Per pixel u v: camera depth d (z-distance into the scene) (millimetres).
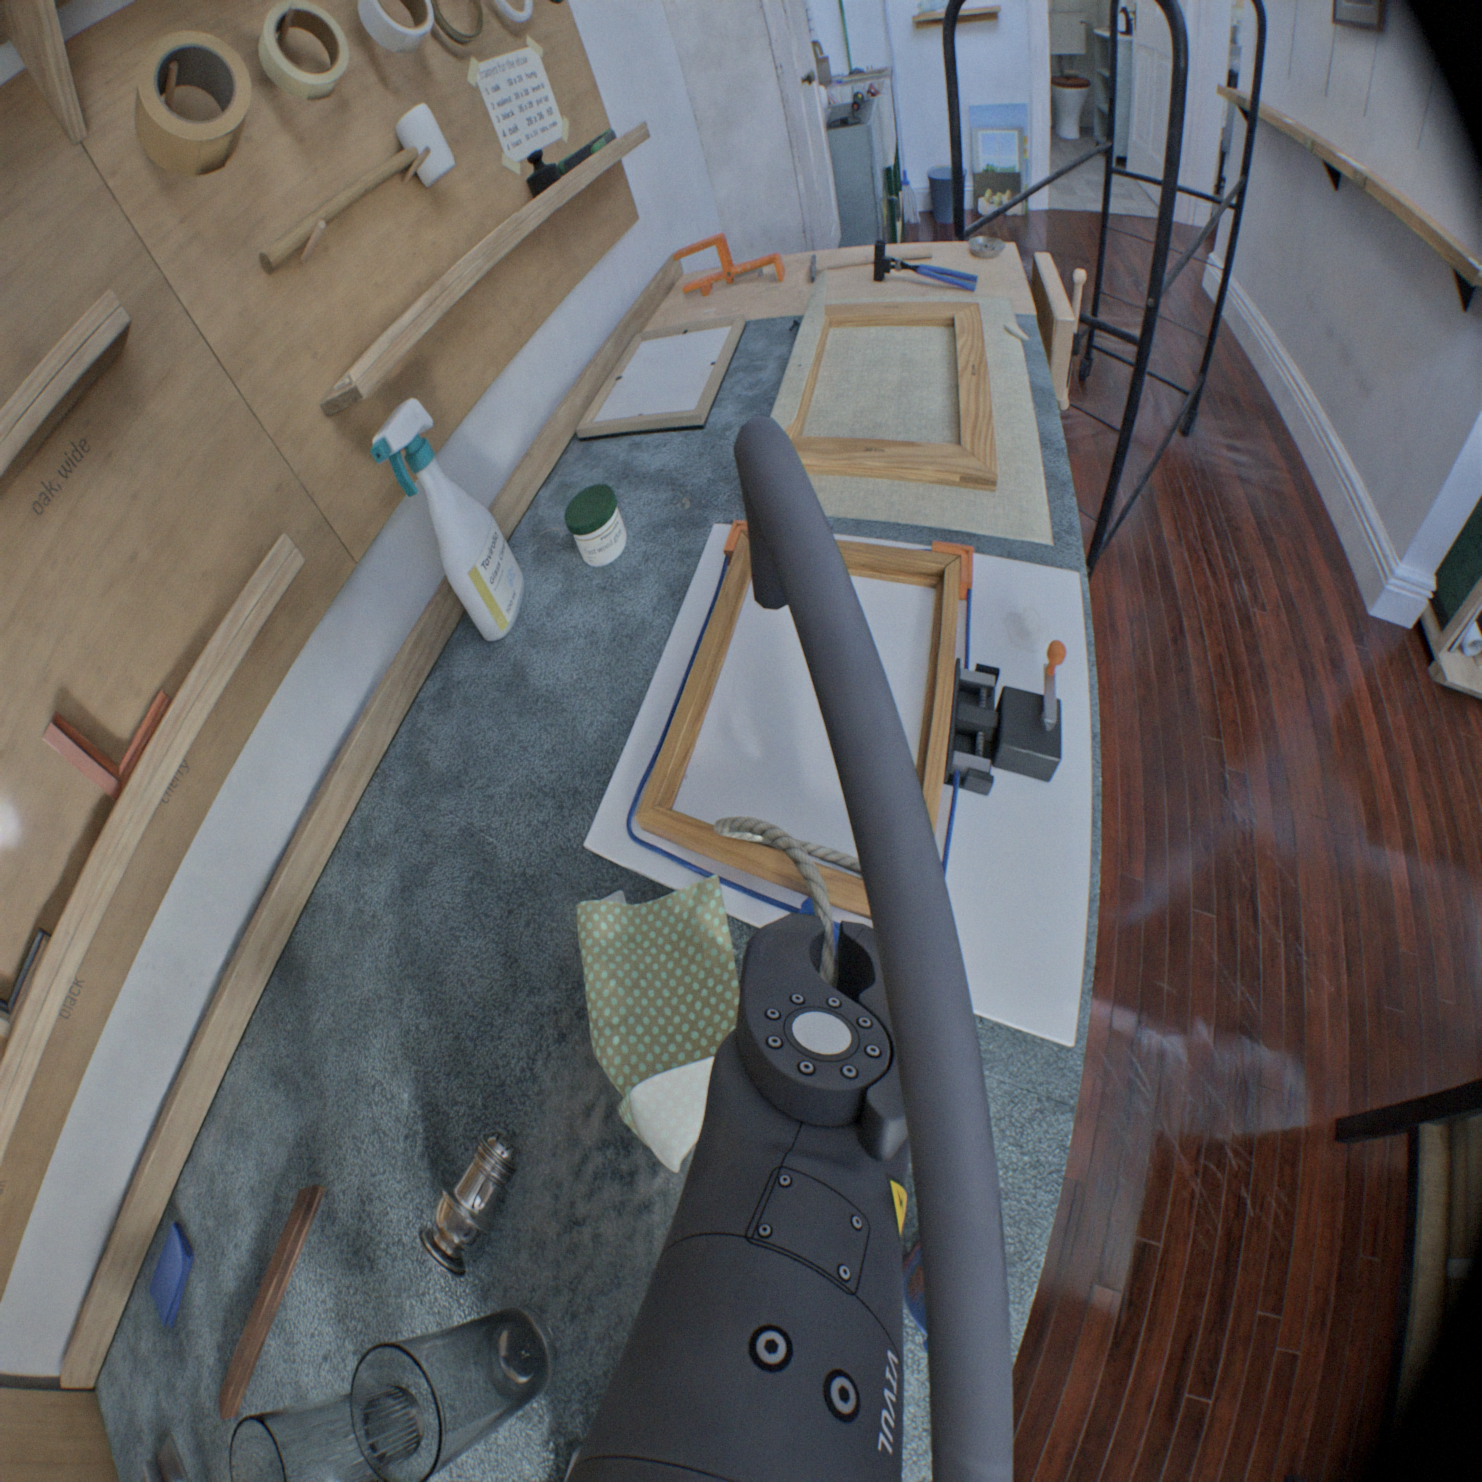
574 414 883
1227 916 591
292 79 367
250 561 514
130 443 386
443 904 512
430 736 651
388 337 501
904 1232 227
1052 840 284
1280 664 670
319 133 455
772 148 1106
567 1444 230
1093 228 1834
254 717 545
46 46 184
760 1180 99
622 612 608
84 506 361
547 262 798
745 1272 78
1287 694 637
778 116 1035
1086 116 2530
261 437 498
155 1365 334
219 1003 512
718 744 459
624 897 431
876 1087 107
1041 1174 200
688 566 598
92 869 351
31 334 286
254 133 398
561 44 709
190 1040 517
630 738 506
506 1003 429
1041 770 299
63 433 331
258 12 350
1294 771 574
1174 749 800
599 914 414
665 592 593
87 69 246
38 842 356
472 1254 326
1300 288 632
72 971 335
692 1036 349
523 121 688
